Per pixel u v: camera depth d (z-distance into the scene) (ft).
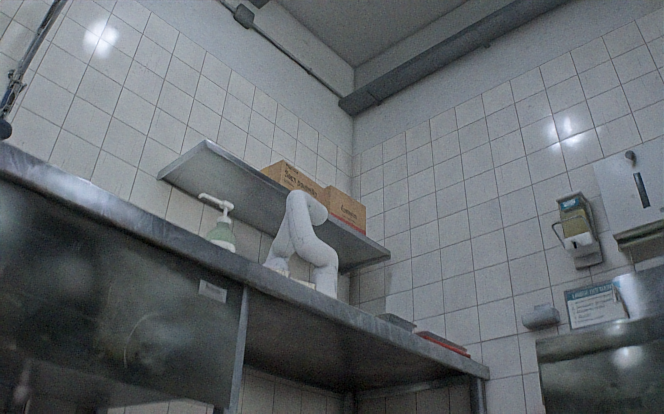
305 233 5.292
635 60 6.415
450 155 8.060
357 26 9.977
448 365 5.478
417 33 9.960
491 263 6.760
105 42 6.247
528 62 7.712
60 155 5.329
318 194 7.205
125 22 6.601
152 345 3.054
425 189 8.131
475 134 7.878
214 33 7.903
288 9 9.698
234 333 3.556
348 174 9.446
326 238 7.349
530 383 5.720
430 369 6.059
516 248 6.591
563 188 6.460
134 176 5.977
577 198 5.918
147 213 3.247
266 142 8.000
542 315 5.755
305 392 6.893
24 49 5.350
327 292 5.227
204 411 5.642
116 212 3.078
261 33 8.787
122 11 6.614
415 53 9.740
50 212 2.833
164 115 6.622
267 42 8.896
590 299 5.601
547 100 7.185
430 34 9.666
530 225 6.584
